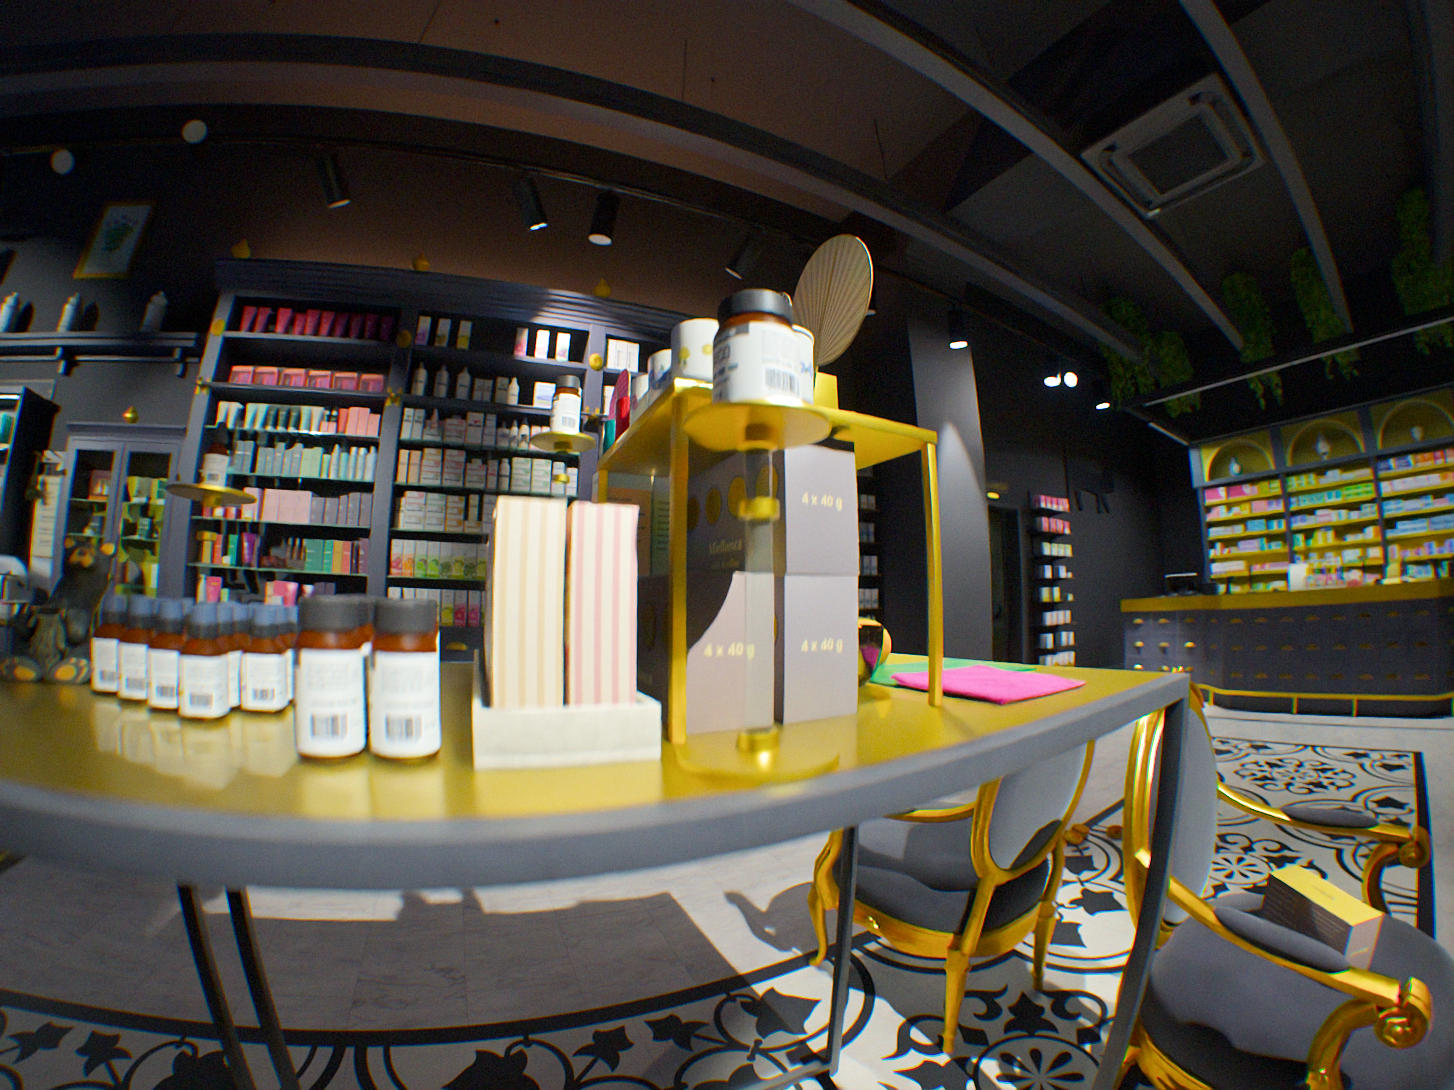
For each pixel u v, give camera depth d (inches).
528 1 91.48
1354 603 105.20
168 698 10.77
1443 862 31.18
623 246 145.82
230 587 93.94
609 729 12.12
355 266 97.63
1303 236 129.64
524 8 93.32
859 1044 39.80
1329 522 155.17
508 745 11.11
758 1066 37.74
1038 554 211.81
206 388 84.76
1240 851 58.49
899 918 44.22
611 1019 44.21
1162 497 280.46
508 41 102.54
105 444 75.34
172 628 11.27
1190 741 30.16
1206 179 87.00
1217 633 152.85
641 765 12.02
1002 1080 31.50
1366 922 14.37
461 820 8.00
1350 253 126.15
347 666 10.37
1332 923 16.22
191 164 92.18
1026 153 107.82
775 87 122.87
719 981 51.72
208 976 18.89
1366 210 102.07
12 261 66.74
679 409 15.32
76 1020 19.96
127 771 6.57
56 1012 19.31
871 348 167.65
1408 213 82.77
